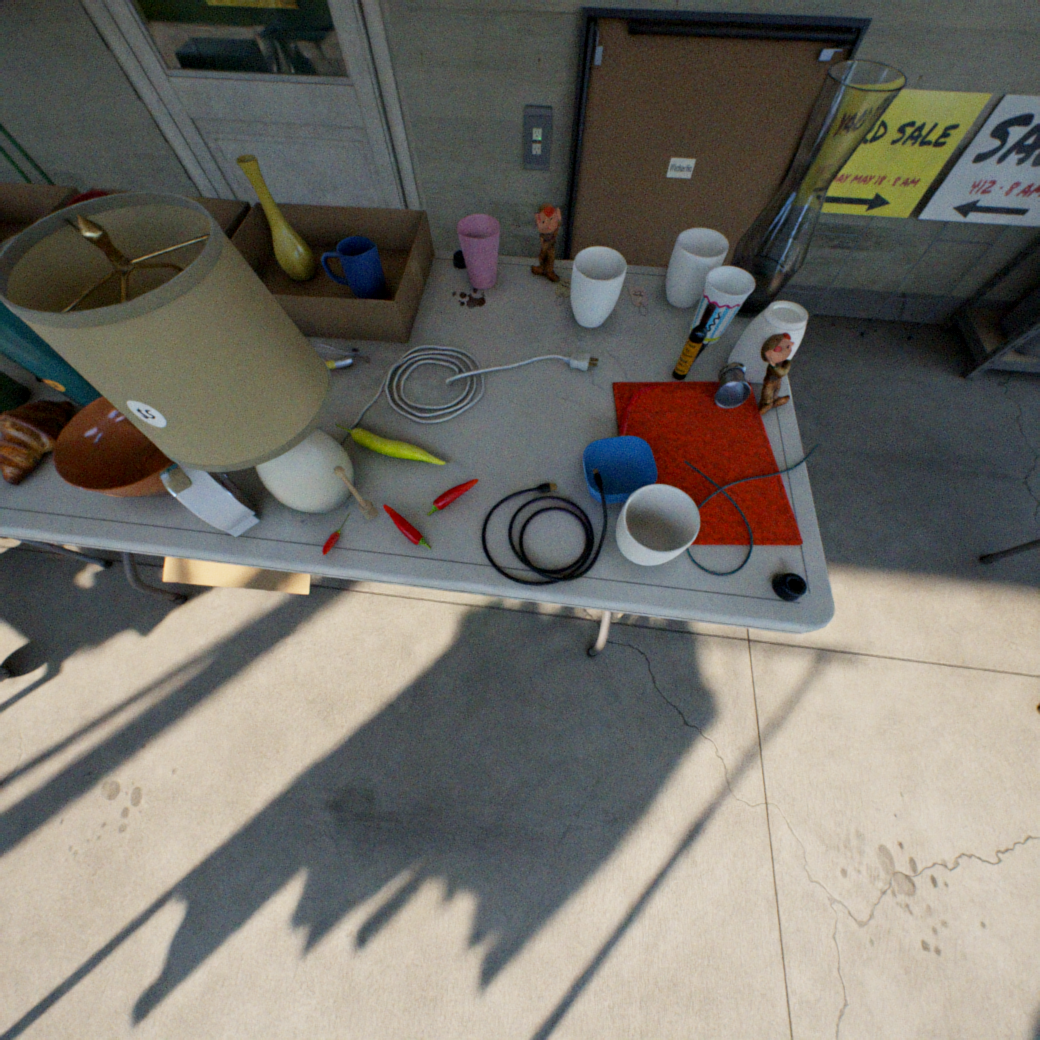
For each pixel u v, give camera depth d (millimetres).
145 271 337
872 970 894
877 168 1305
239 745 1086
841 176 1331
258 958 905
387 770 1060
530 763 1066
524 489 555
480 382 639
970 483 1428
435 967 898
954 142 1236
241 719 1113
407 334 671
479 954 907
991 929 922
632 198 1433
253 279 306
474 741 1088
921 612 1233
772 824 1007
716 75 1168
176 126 1444
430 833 1002
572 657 1180
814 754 1072
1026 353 1547
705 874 966
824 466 1461
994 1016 862
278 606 1248
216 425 320
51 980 891
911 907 939
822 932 921
